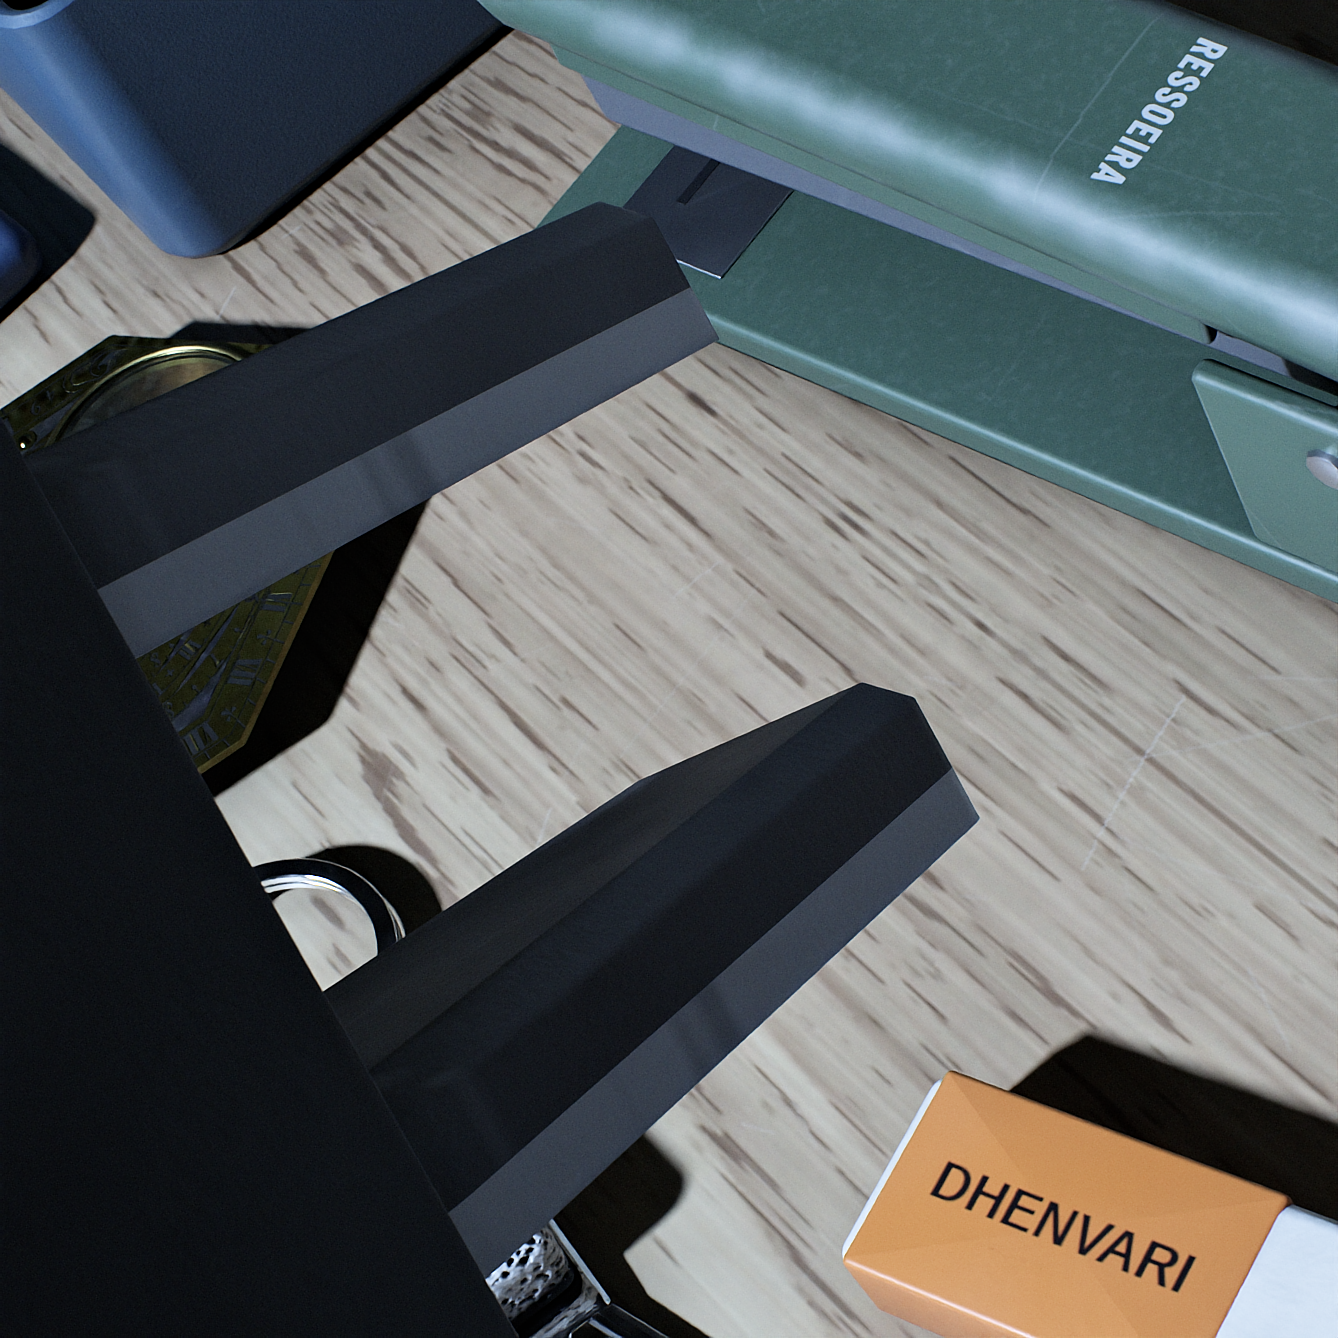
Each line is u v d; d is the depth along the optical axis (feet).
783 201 1.390
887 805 0.562
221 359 1.458
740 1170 1.182
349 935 1.299
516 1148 0.460
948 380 1.308
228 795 1.360
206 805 0.389
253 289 1.515
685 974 0.503
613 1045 0.484
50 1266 0.354
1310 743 1.191
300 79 1.494
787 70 1.210
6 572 0.380
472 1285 0.393
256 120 1.493
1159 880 1.183
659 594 1.335
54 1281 0.354
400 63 1.519
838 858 0.545
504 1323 0.395
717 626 1.316
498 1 1.289
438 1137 0.449
